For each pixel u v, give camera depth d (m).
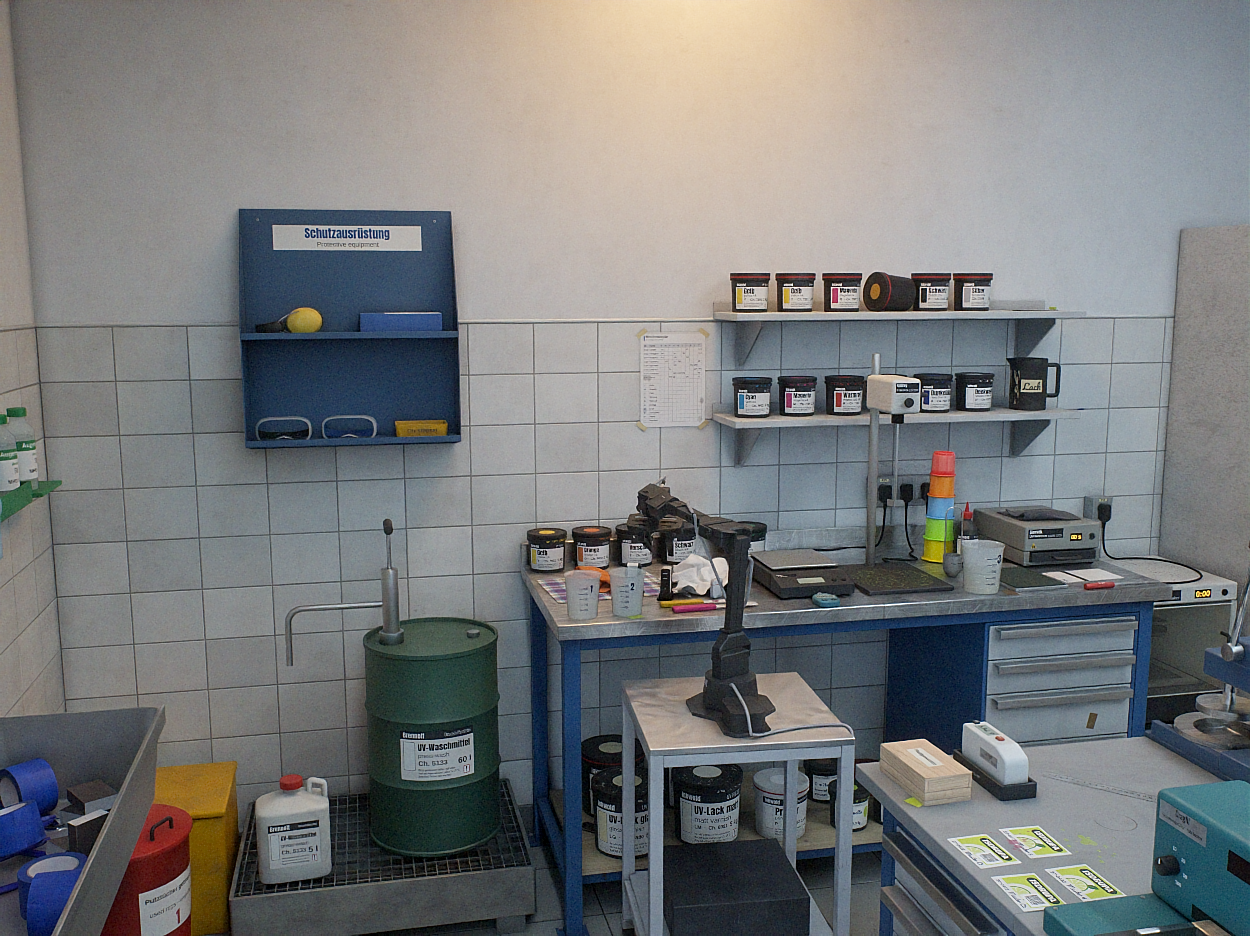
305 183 3.373
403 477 3.559
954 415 3.665
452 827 3.248
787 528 3.859
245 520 3.476
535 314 3.574
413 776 3.210
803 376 3.711
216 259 3.351
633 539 3.613
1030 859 1.811
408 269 3.465
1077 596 3.327
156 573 3.443
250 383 3.415
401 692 3.181
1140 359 4.053
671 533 3.100
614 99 3.529
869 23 3.666
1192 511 3.999
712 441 3.757
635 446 3.704
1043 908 1.666
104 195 3.262
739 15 3.574
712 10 3.553
